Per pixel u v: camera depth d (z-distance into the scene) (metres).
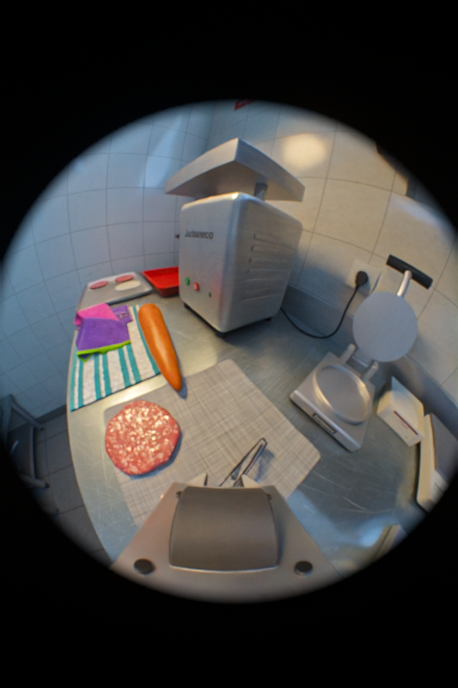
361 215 0.242
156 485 0.125
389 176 0.119
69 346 0.634
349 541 0.075
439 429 0.146
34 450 0.416
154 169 0.400
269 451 0.181
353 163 0.161
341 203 0.262
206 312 0.338
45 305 0.421
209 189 0.274
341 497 0.128
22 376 0.402
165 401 0.214
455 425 0.140
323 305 0.429
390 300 0.189
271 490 0.073
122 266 0.657
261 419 0.218
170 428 0.174
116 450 0.133
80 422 0.149
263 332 0.407
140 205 0.505
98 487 0.098
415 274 0.158
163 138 0.279
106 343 0.255
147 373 0.243
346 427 0.188
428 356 0.228
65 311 0.532
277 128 0.198
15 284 0.231
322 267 0.405
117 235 0.533
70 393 0.171
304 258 0.436
